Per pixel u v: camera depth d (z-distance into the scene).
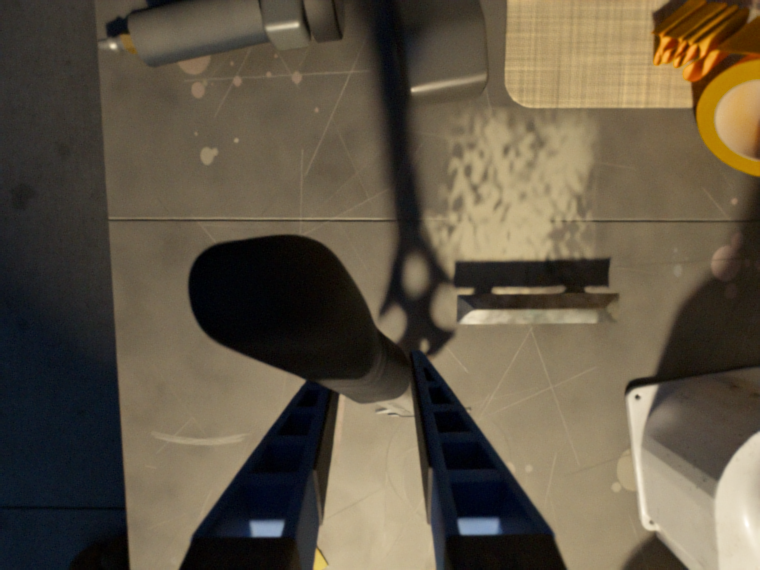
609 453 0.317
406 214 0.300
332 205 0.300
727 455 0.241
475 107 0.291
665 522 0.292
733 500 0.240
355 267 0.304
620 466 0.317
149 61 0.273
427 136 0.294
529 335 0.308
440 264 0.303
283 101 0.292
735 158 0.277
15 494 1.291
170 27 0.259
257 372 0.313
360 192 0.298
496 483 0.087
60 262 1.212
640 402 0.306
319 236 0.302
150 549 0.330
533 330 0.307
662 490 0.289
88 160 1.181
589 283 0.303
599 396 0.312
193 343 0.312
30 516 1.298
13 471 1.283
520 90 0.287
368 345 0.087
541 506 0.322
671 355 0.308
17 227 1.203
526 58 0.285
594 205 0.297
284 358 0.076
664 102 0.287
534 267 0.303
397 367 0.122
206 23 0.256
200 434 0.319
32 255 1.211
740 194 0.295
